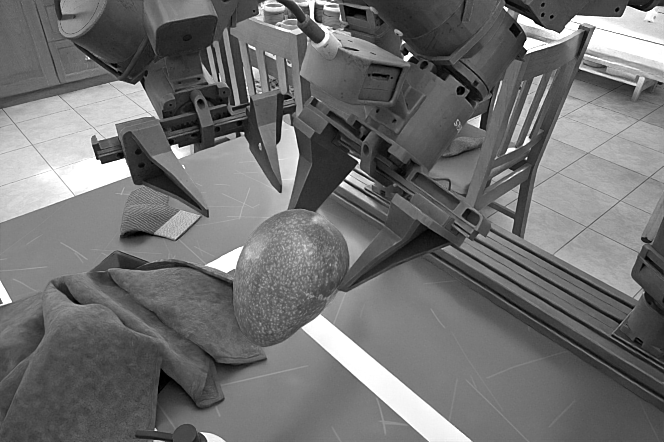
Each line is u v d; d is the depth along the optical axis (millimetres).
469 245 807
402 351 687
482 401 629
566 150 2863
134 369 590
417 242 351
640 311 632
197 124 426
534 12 300
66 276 699
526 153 1872
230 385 639
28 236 862
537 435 594
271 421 601
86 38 397
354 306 751
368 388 640
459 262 781
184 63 413
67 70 3229
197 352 651
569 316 698
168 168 383
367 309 746
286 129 1194
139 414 583
